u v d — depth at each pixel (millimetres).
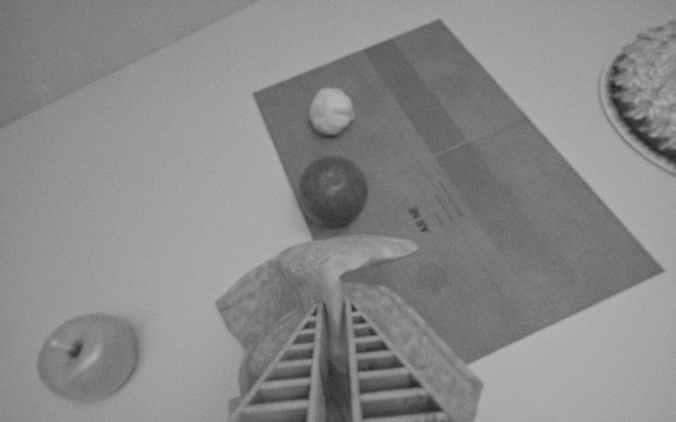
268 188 447
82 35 522
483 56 499
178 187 464
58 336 326
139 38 565
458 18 538
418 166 429
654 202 380
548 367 326
